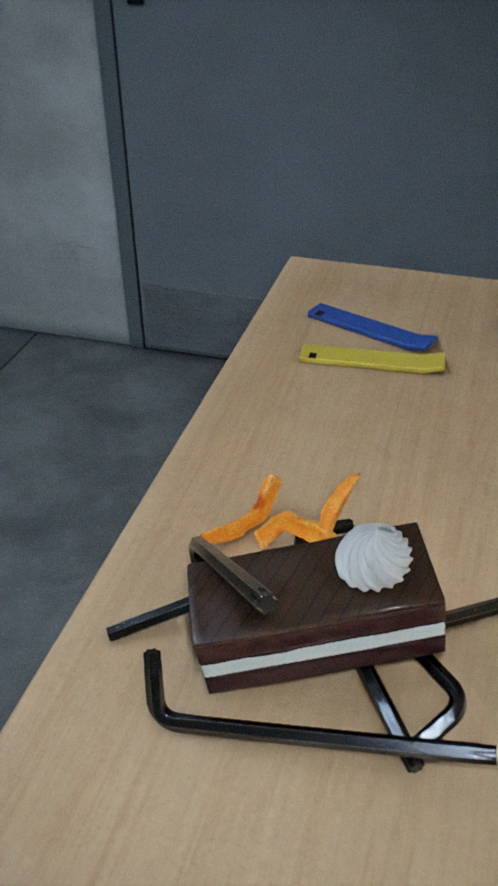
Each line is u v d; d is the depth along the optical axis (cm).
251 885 35.1
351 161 194.0
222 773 39.2
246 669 41.0
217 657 40.1
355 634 40.1
